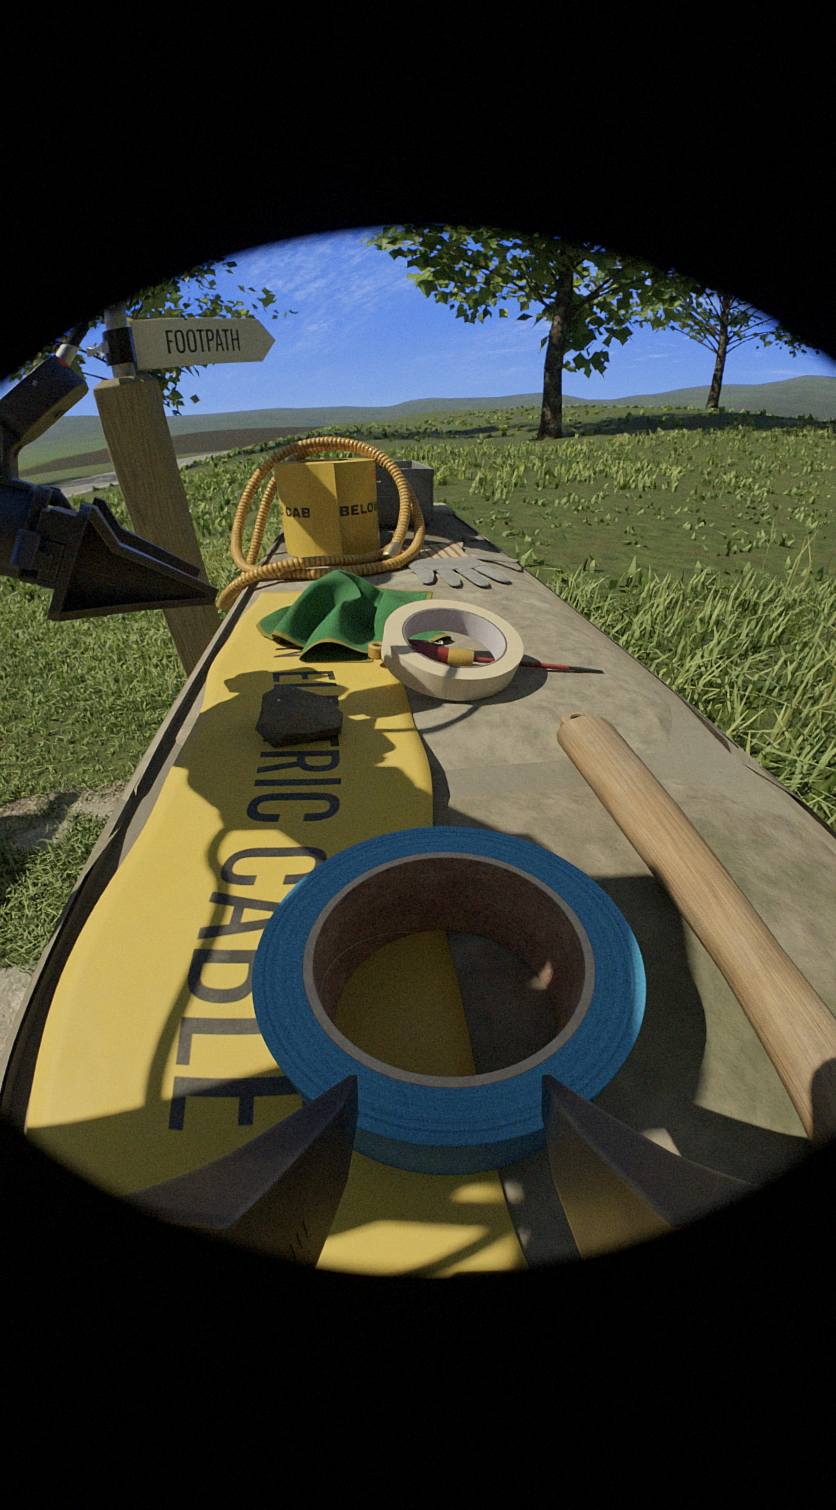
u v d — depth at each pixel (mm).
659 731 350
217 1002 178
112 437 779
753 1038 163
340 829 257
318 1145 73
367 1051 163
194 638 1084
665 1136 138
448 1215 121
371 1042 166
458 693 363
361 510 741
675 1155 63
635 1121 143
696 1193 52
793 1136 131
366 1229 117
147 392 744
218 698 380
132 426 773
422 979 187
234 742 327
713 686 1114
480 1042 167
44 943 1187
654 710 369
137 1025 168
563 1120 80
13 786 1729
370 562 719
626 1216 56
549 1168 132
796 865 234
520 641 393
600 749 274
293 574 661
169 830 256
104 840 260
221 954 195
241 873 232
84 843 1482
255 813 268
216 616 1120
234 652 455
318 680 404
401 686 393
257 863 237
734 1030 166
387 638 367
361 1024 172
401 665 361
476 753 331
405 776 294
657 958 194
